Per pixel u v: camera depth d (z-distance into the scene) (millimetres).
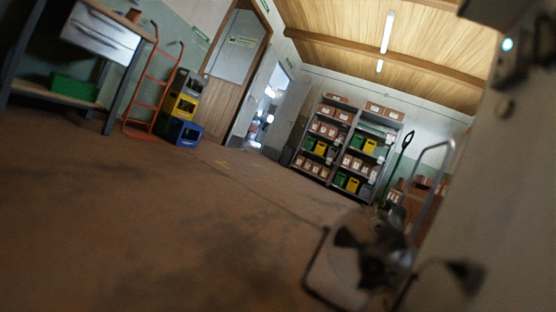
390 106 4191
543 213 275
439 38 2293
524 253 285
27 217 443
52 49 1138
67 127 1160
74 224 531
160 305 446
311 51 4209
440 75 2781
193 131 2328
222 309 518
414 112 4022
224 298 558
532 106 482
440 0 1666
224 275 649
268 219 1275
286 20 3450
